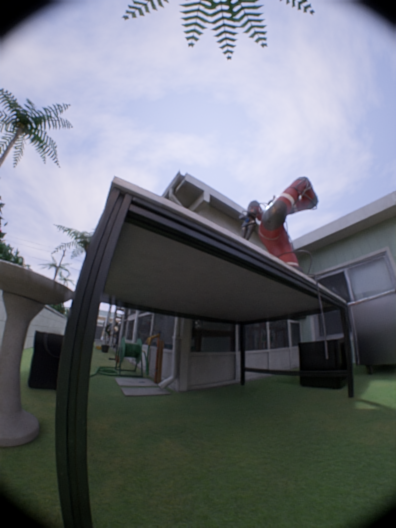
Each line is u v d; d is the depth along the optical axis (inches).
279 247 37.49
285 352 110.89
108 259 10.93
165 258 24.78
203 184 93.79
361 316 65.32
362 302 66.20
